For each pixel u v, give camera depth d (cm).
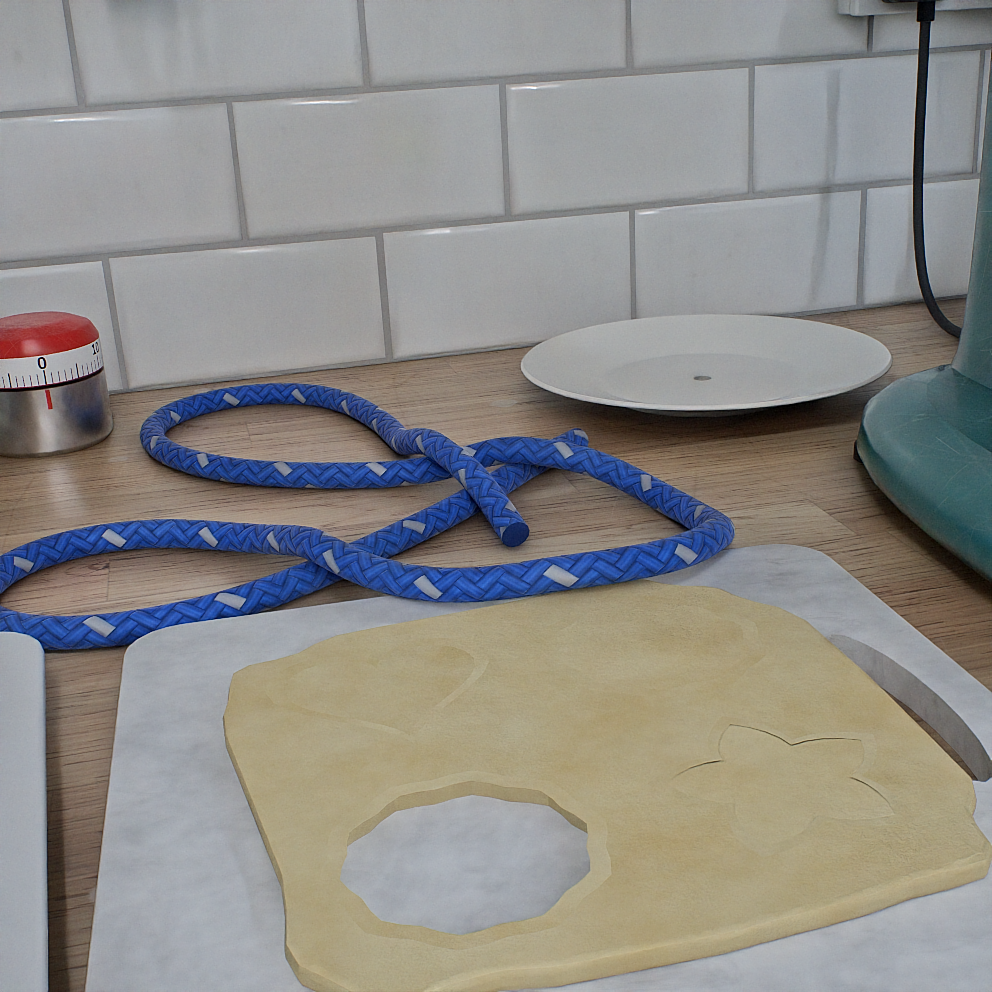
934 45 80.1
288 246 74.6
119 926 28.5
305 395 69.6
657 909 27.1
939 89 80.9
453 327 78.3
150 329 74.1
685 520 50.2
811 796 30.6
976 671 39.2
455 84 74.0
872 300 84.5
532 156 76.2
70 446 64.4
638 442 61.4
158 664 40.2
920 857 28.3
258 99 71.8
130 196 71.6
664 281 80.6
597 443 61.6
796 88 78.7
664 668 36.9
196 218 72.8
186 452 60.1
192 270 73.7
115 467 62.1
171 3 69.0
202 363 75.5
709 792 31.0
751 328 75.0
